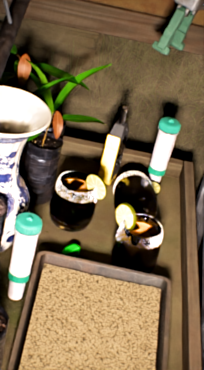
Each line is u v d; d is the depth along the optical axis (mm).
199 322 1454
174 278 1599
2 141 1363
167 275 1603
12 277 1424
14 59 3831
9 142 1371
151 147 3513
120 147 1752
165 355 1333
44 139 1637
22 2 755
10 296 1455
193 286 1532
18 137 1338
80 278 1472
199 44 1875
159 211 1767
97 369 1299
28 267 1414
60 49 3785
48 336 1336
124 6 1848
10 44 684
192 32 1860
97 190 1604
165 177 1882
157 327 1407
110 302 1437
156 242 1521
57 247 1605
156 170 1779
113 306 1429
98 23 1863
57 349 1317
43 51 3808
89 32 3728
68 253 1549
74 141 1859
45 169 1643
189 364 1366
